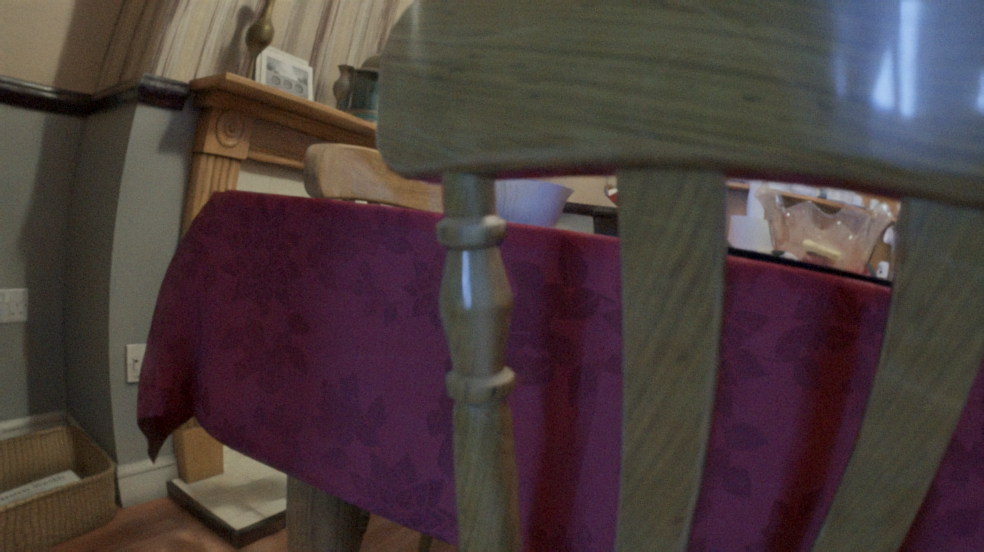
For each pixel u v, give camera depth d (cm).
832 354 23.0
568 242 28.8
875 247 220.9
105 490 84.0
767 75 9.9
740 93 10.5
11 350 91.5
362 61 155.3
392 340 33.4
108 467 89.7
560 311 29.1
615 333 27.9
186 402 39.8
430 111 17.8
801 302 23.8
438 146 17.7
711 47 10.7
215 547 93.3
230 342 37.5
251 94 103.9
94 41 97.8
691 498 14.9
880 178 8.7
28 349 96.1
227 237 39.7
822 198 223.8
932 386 9.1
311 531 41.7
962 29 6.8
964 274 8.1
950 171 7.4
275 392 37.4
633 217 14.0
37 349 98.9
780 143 10.1
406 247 33.0
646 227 13.8
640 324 14.7
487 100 15.7
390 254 33.5
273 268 38.3
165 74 93.3
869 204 222.0
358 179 76.4
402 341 33.1
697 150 11.5
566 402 29.0
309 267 36.3
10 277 89.7
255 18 112.7
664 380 14.6
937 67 7.2
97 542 76.8
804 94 9.4
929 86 7.3
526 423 29.9
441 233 18.3
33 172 91.4
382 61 20.0
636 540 16.7
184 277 38.7
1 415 89.9
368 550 109.8
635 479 16.2
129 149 89.7
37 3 82.3
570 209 293.5
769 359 24.5
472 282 18.2
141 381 36.4
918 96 7.5
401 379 33.2
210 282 38.3
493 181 18.4
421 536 103.8
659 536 15.9
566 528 28.8
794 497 23.4
